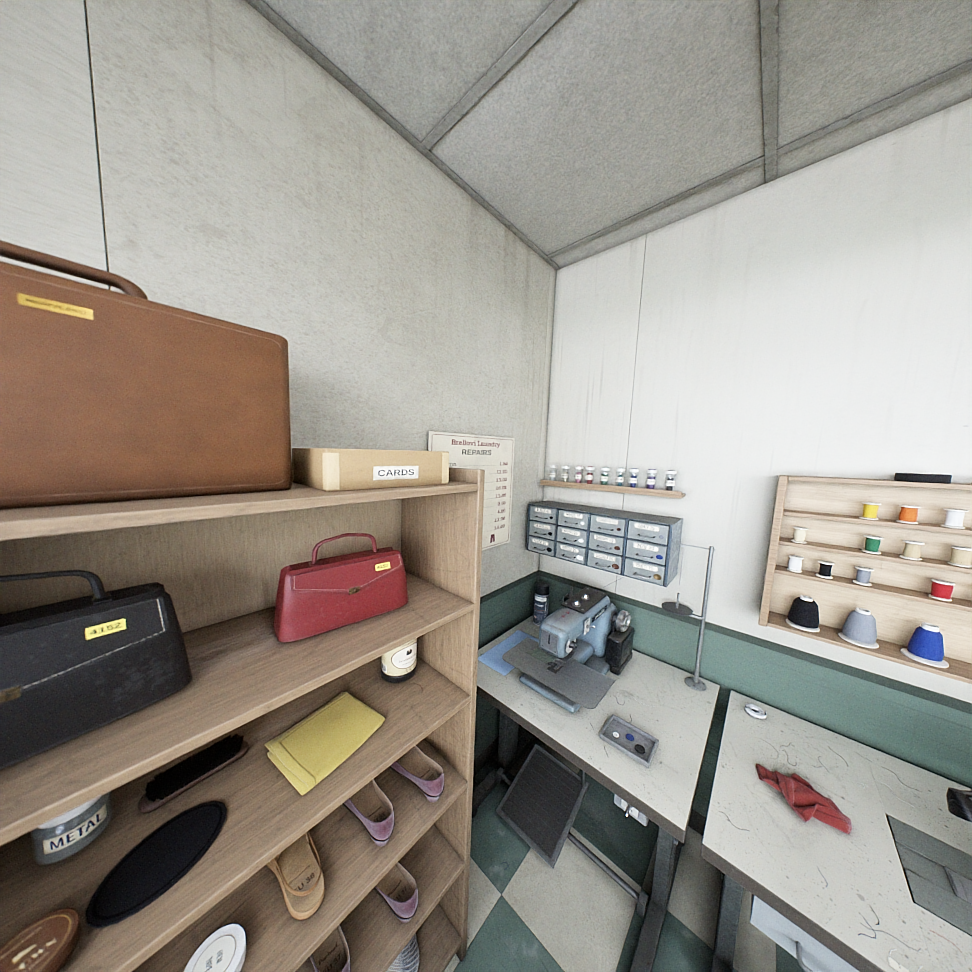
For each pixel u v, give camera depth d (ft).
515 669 3.594
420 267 2.869
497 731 4.554
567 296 4.382
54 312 1.050
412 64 2.132
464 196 3.153
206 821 1.558
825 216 2.746
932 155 2.372
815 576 2.757
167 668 1.382
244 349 1.447
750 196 3.063
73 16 1.432
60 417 1.079
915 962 1.550
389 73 2.186
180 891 1.318
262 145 1.965
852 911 1.721
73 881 1.341
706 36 1.955
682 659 3.674
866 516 2.555
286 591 1.792
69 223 1.479
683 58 2.063
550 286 4.406
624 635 3.620
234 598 2.059
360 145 2.387
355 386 2.543
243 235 1.942
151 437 1.249
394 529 2.897
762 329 3.058
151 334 1.222
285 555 2.255
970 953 1.582
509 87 2.254
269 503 1.312
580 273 4.240
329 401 2.409
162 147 1.666
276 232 2.062
